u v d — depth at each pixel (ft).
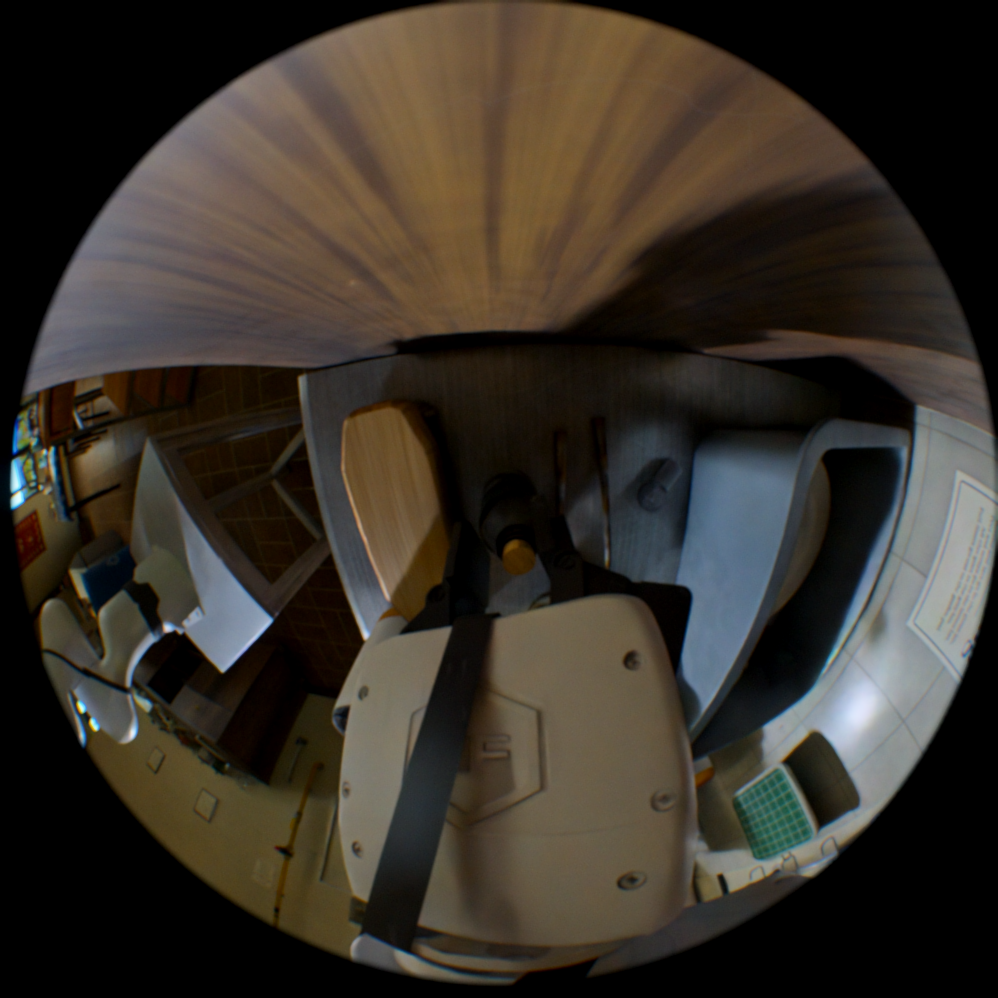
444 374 0.658
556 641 0.233
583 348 0.648
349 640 4.668
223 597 1.144
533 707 0.194
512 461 0.729
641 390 0.681
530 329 0.515
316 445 0.695
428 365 0.650
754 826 0.438
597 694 0.184
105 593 2.086
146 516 0.972
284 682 4.251
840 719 0.436
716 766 1.196
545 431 0.709
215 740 1.939
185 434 1.141
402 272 0.214
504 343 0.660
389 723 0.212
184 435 1.132
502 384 0.671
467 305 0.344
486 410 0.689
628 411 0.697
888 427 0.284
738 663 0.440
